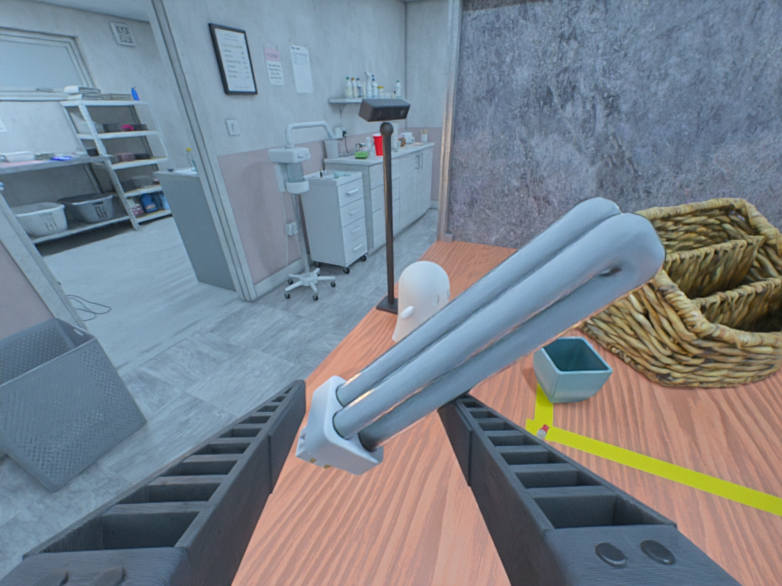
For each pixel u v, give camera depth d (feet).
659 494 1.356
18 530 3.806
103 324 7.468
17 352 4.539
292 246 9.148
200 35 5.815
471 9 2.811
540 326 0.344
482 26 2.835
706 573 0.168
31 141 11.346
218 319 7.550
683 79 2.479
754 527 1.245
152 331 7.191
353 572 1.150
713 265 2.009
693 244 2.274
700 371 1.759
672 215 2.001
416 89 13.074
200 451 0.287
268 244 8.322
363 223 9.541
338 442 0.422
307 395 1.862
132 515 0.208
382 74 11.467
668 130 2.652
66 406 4.090
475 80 3.049
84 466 4.428
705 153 2.625
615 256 0.291
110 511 0.210
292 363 6.198
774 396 1.787
